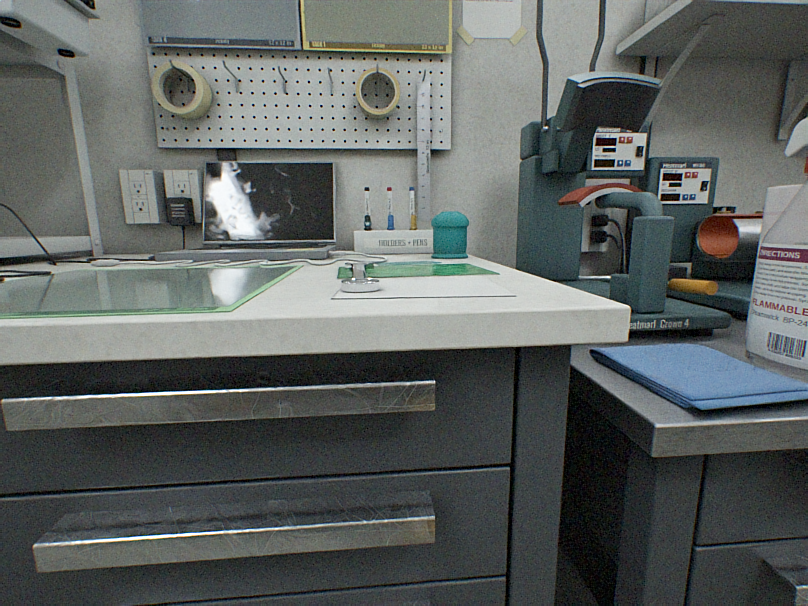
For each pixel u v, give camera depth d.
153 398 0.289
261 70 0.920
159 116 0.919
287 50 0.917
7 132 0.918
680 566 0.401
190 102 0.919
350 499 0.349
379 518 0.326
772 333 0.446
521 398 0.351
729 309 0.696
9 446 0.321
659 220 0.550
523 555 0.382
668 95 1.030
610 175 0.876
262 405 0.297
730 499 0.391
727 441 0.342
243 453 0.339
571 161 0.791
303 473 0.347
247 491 0.345
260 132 0.944
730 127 1.059
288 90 0.932
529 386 0.350
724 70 1.030
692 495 0.386
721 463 0.382
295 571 0.364
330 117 0.951
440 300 0.342
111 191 0.960
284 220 0.945
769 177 1.094
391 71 0.943
